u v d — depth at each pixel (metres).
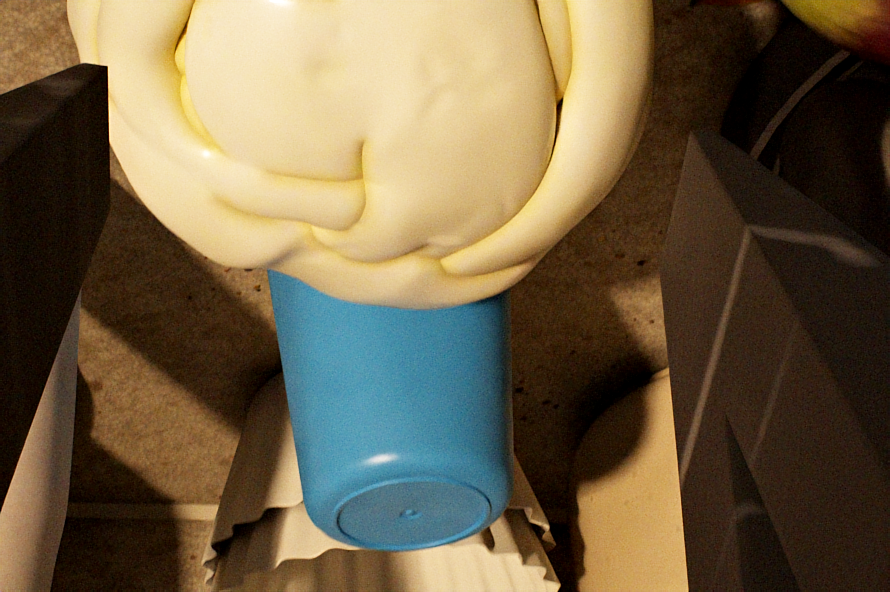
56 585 0.550
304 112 0.276
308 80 0.272
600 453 0.511
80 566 0.557
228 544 0.479
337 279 0.318
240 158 0.286
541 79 0.284
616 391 0.534
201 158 0.289
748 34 0.391
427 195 0.292
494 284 0.332
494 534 0.457
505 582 0.518
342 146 0.281
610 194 0.442
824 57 0.370
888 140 0.309
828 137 0.300
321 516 0.370
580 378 0.524
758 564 0.076
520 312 0.488
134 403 0.512
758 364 0.076
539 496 0.594
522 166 0.294
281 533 0.454
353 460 0.357
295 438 0.382
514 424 0.546
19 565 0.332
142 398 0.510
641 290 0.484
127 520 0.571
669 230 0.095
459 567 0.531
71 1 0.297
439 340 0.370
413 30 0.269
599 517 0.501
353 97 0.275
